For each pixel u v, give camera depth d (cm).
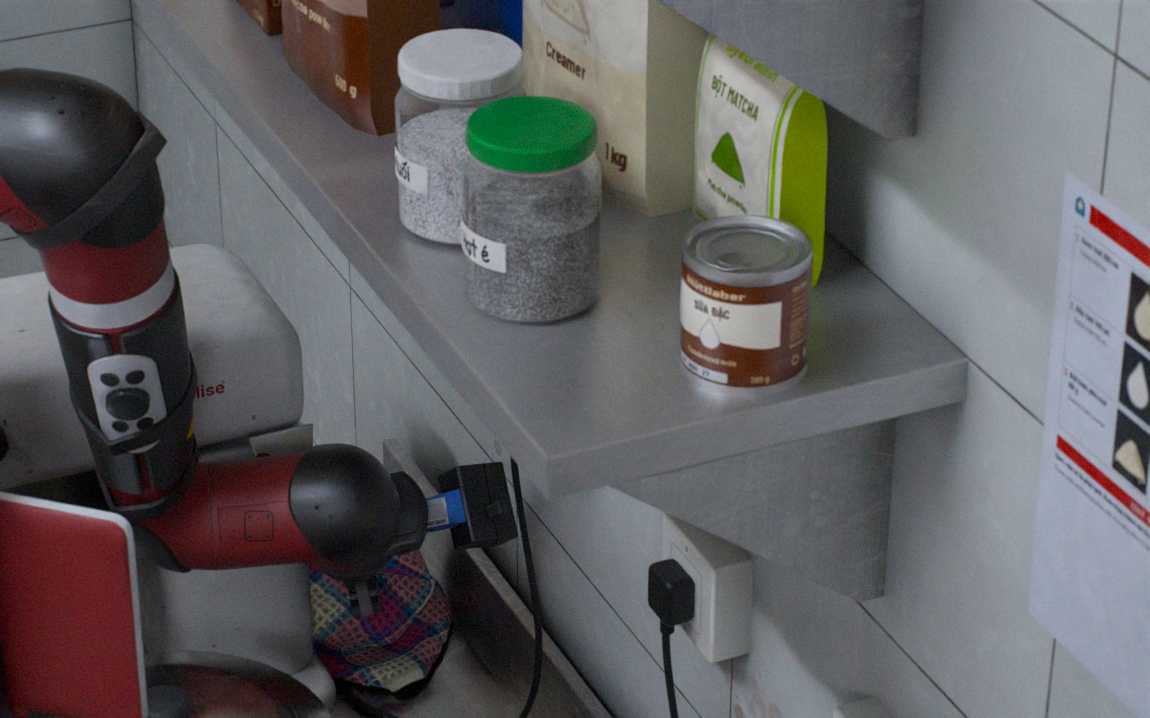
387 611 269.3
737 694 226.8
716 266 176.3
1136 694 173.1
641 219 198.4
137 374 217.6
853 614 205.4
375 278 194.9
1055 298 172.0
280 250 312.3
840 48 177.8
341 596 268.5
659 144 196.3
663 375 181.1
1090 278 168.1
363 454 236.0
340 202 200.2
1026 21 168.8
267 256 317.2
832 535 196.0
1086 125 165.4
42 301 243.7
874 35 178.4
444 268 192.5
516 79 191.3
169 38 228.4
